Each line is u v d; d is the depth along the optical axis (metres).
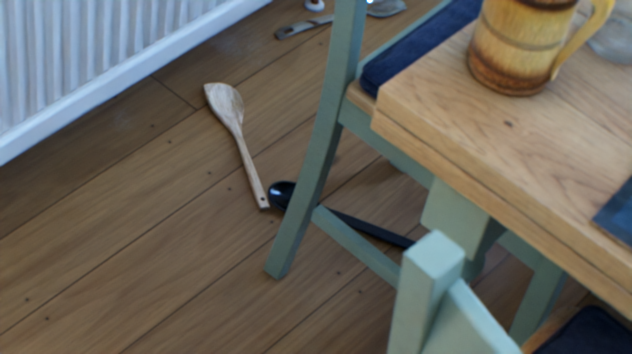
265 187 2.043
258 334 1.853
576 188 1.041
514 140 1.072
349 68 1.538
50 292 1.869
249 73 2.218
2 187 1.994
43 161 2.038
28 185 2.002
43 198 1.987
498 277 1.964
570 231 1.020
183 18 1.950
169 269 1.917
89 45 1.805
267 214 2.006
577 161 1.063
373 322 1.885
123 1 1.800
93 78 1.883
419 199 2.057
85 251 1.925
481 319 0.757
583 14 1.200
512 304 1.931
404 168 1.559
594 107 1.111
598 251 1.008
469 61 1.127
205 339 1.839
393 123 1.113
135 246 1.940
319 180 1.708
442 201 1.205
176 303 1.876
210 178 2.046
